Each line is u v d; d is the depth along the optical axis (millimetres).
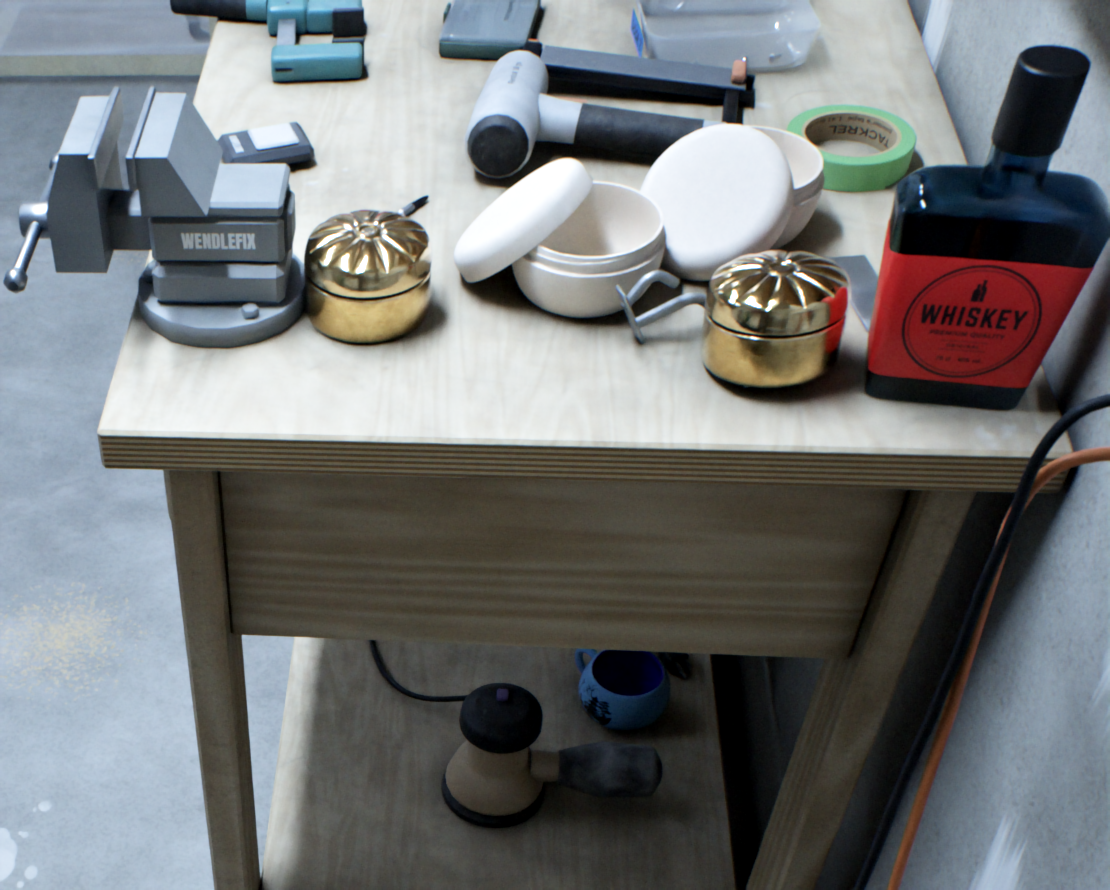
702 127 1283
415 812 1772
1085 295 1048
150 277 1207
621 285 1138
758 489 1159
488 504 1203
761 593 1239
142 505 2482
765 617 1259
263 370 1156
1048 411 1064
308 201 1313
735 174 1160
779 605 1247
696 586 1242
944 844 1266
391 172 1335
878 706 1287
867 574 1210
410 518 1224
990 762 1174
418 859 1727
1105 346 1011
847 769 1352
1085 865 997
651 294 1188
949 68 1368
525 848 1728
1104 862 969
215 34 1536
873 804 1470
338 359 1159
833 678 1332
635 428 1081
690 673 1886
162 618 2306
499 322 1177
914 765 1061
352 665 1933
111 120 1127
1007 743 1142
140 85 3446
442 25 1516
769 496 1163
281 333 1186
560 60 1387
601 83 1383
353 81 1451
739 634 1277
